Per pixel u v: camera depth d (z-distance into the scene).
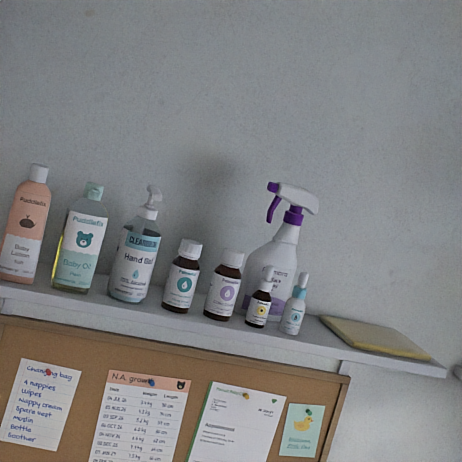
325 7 2.121
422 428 2.376
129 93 2.063
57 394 2.140
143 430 2.200
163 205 2.126
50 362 2.123
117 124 2.070
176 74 2.077
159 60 2.063
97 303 1.926
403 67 2.187
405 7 2.161
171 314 1.982
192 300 2.112
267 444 2.275
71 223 1.916
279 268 2.094
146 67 2.060
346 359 2.068
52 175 2.060
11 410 2.124
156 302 2.031
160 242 2.140
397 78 2.188
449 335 2.343
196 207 2.143
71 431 2.164
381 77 2.180
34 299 1.895
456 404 2.384
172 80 2.077
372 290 2.275
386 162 2.221
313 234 2.216
